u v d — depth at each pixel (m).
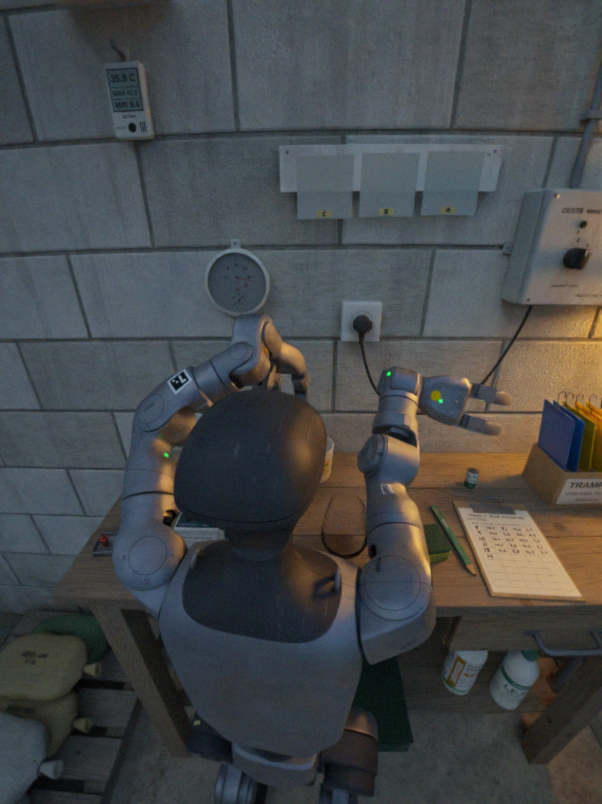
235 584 0.300
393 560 0.341
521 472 0.856
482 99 0.588
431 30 0.548
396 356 0.821
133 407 0.909
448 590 0.580
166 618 0.323
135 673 0.758
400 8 0.536
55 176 0.663
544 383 0.840
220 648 0.302
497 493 0.791
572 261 0.612
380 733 0.858
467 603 0.558
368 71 0.577
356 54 0.567
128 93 0.577
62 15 0.549
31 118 0.623
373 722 0.568
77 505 1.087
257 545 0.300
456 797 0.921
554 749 0.916
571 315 0.761
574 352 0.801
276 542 0.302
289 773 0.466
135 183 0.667
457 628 0.605
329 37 0.557
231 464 0.217
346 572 0.345
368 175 0.626
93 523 1.122
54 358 0.849
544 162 0.628
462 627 0.602
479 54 0.559
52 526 1.137
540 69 0.564
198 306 0.779
